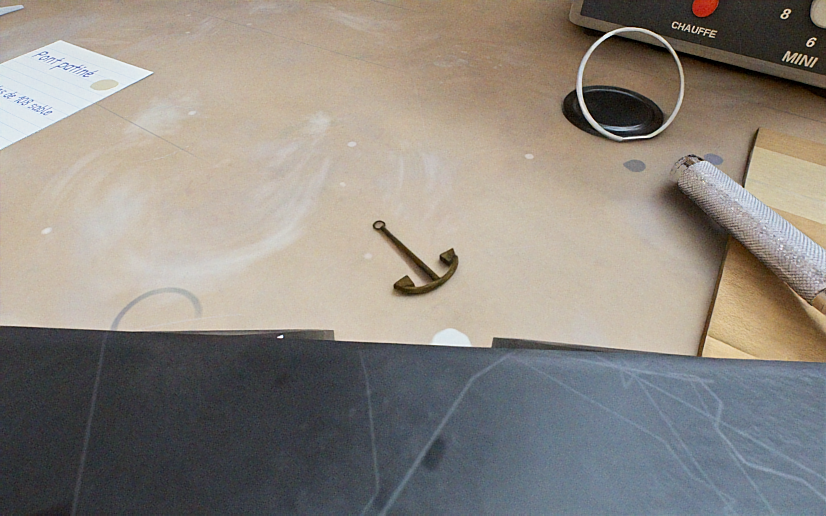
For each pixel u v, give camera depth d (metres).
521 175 0.217
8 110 0.259
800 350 0.147
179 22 0.346
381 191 0.209
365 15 0.354
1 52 0.312
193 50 0.312
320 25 0.341
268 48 0.314
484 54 0.306
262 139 0.238
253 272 0.176
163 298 0.168
